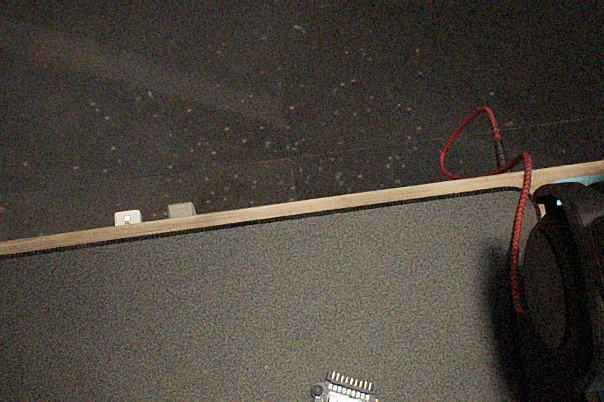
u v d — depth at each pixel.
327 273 0.496
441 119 1.318
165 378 0.479
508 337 0.488
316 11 1.364
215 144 1.302
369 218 0.505
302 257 0.498
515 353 0.485
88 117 1.311
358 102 1.324
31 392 0.476
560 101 1.328
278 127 1.310
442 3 1.370
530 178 0.510
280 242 0.500
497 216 0.506
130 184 1.283
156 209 1.273
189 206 0.543
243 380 0.479
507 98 1.328
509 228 0.505
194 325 0.487
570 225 0.337
